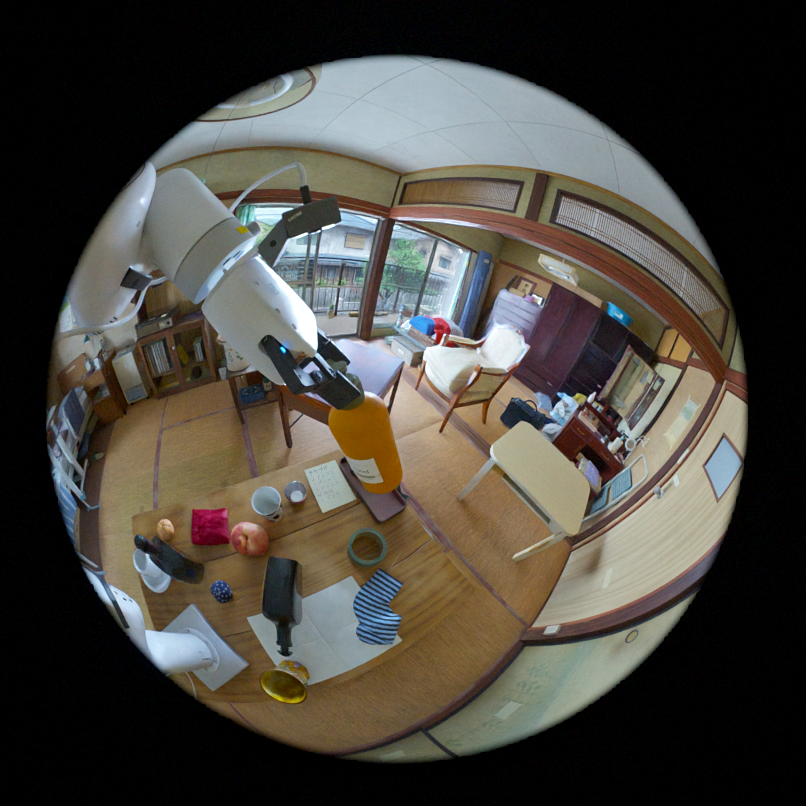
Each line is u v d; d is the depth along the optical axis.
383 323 3.228
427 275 3.005
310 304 2.306
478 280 3.230
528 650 0.506
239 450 1.270
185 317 1.204
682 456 0.417
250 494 0.485
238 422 1.442
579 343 2.368
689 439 0.387
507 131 0.343
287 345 0.143
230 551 0.348
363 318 2.881
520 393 3.014
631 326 1.828
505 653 0.564
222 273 0.120
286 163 0.891
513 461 1.091
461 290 3.395
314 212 0.103
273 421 1.558
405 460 1.600
